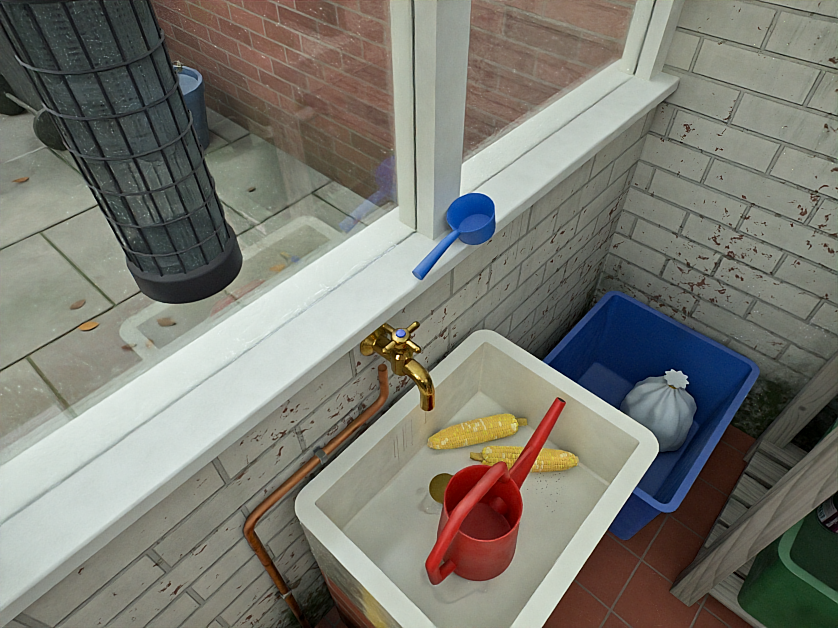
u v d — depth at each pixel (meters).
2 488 0.575
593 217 1.318
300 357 0.687
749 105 1.132
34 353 1.819
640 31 1.135
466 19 0.641
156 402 0.644
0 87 2.726
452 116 0.714
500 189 0.922
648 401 1.474
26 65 0.291
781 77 1.069
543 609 0.733
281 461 0.797
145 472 0.586
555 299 1.424
